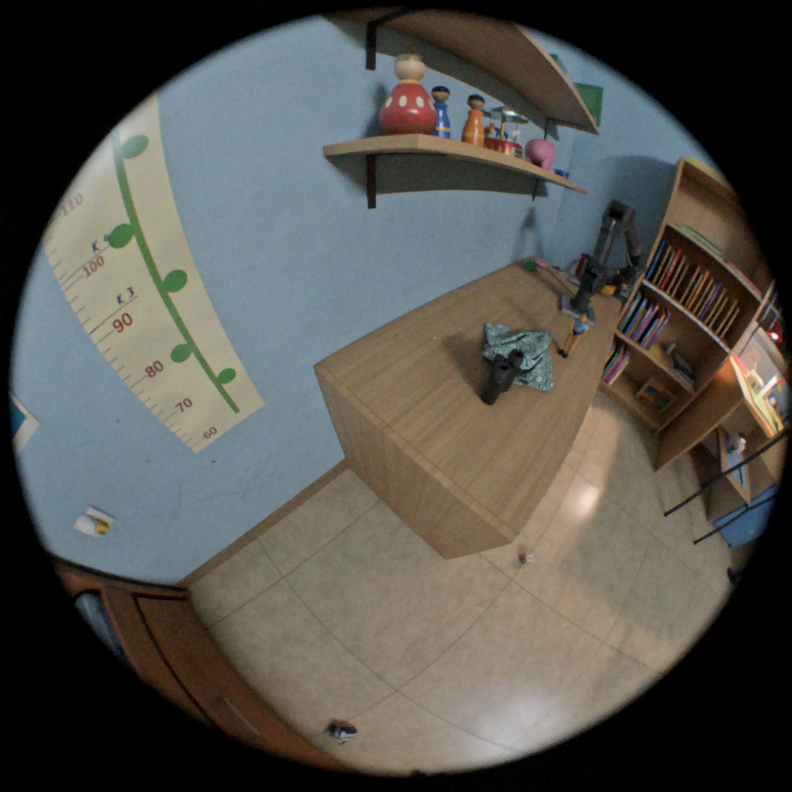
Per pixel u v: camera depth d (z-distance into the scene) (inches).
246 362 17.43
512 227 33.67
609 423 46.77
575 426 18.97
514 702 15.28
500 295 32.29
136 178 4.86
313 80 6.80
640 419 46.32
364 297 22.60
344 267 18.94
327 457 34.65
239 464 22.45
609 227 20.37
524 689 16.67
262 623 23.60
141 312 9.37
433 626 25.38
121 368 9.66
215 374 15.74
